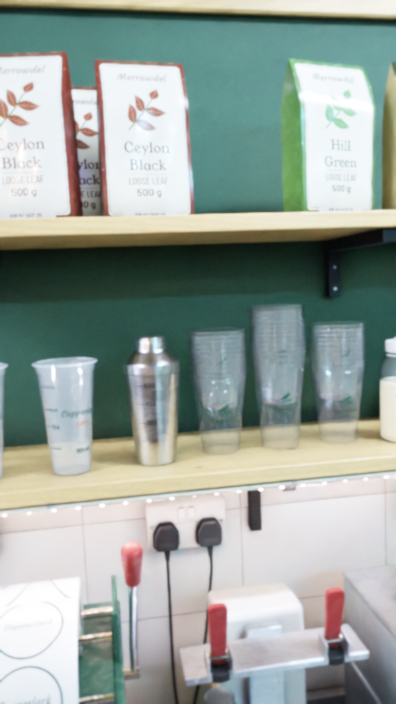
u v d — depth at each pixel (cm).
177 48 104.0
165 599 114.4
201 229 82.6
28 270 103.7
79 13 100.7
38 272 104.0
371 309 115.3
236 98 106.6
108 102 83.6
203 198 107.5
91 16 101.0
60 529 109.5
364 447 96.2
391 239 89.1
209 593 103.8
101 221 80.2
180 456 95.4
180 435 108.8
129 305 107.3
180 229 82.1
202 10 102.6
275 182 109.4
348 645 88.1
